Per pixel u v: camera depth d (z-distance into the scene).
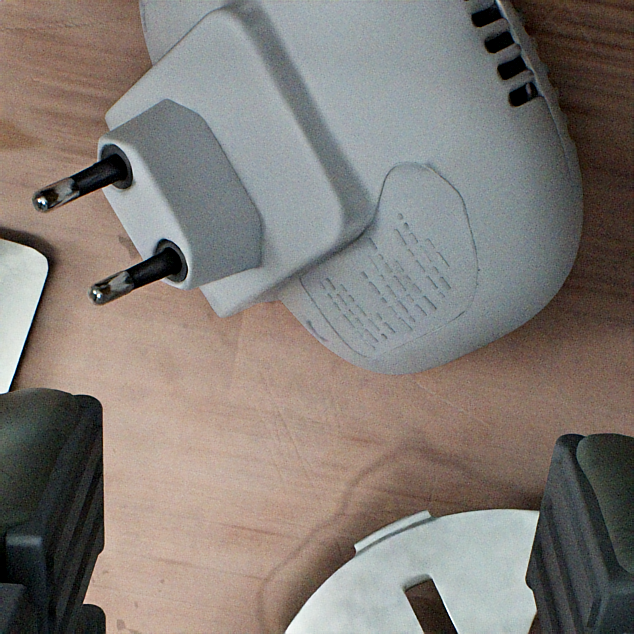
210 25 0.224
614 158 0.281
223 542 0.297
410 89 0.218
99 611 0.155
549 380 0.290
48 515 0.120
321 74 0.223
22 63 0.278
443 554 0.268
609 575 0.119
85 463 0.132
